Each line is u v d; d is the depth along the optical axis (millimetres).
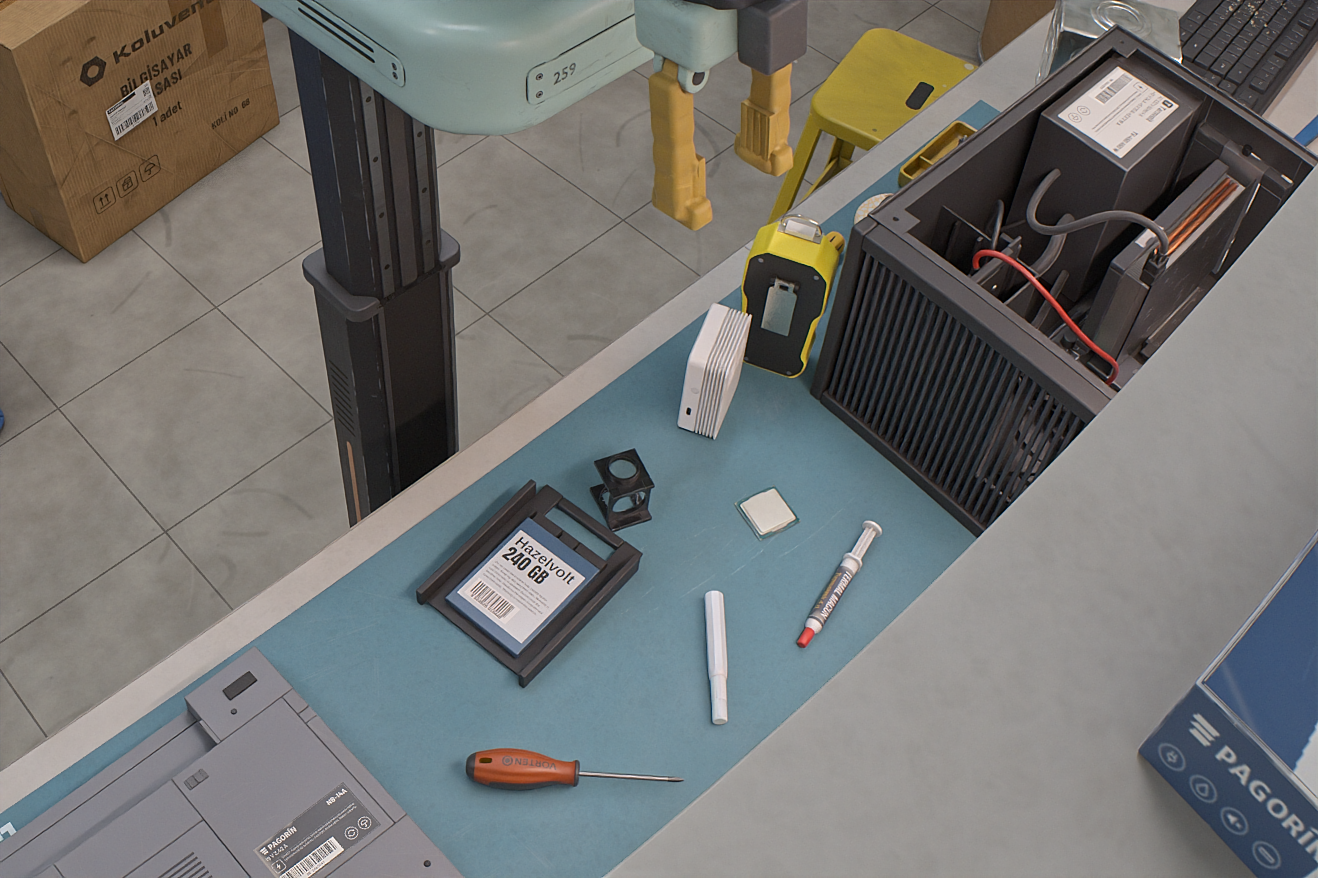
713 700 871
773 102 665
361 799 875
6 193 2581
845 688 289
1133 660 271
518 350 2151
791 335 973
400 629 972
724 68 2417
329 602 999
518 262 2256
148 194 2485
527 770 863
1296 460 284
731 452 985
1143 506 291
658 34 612
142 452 2213
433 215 1109
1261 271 318
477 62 725
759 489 962
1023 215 962
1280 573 270
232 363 2275
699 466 986
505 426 1052
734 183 2246
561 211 2300
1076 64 889
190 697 948
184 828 894
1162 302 861
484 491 1021
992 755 270
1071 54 1015
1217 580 274
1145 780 255
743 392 1013
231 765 912
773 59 589
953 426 861
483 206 2348
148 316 2381
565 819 862
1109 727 265
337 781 887
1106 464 301
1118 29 899
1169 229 840
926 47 1712
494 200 2351
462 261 2286
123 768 950
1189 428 299
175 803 905
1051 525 296
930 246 946
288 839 872
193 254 2442
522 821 869
